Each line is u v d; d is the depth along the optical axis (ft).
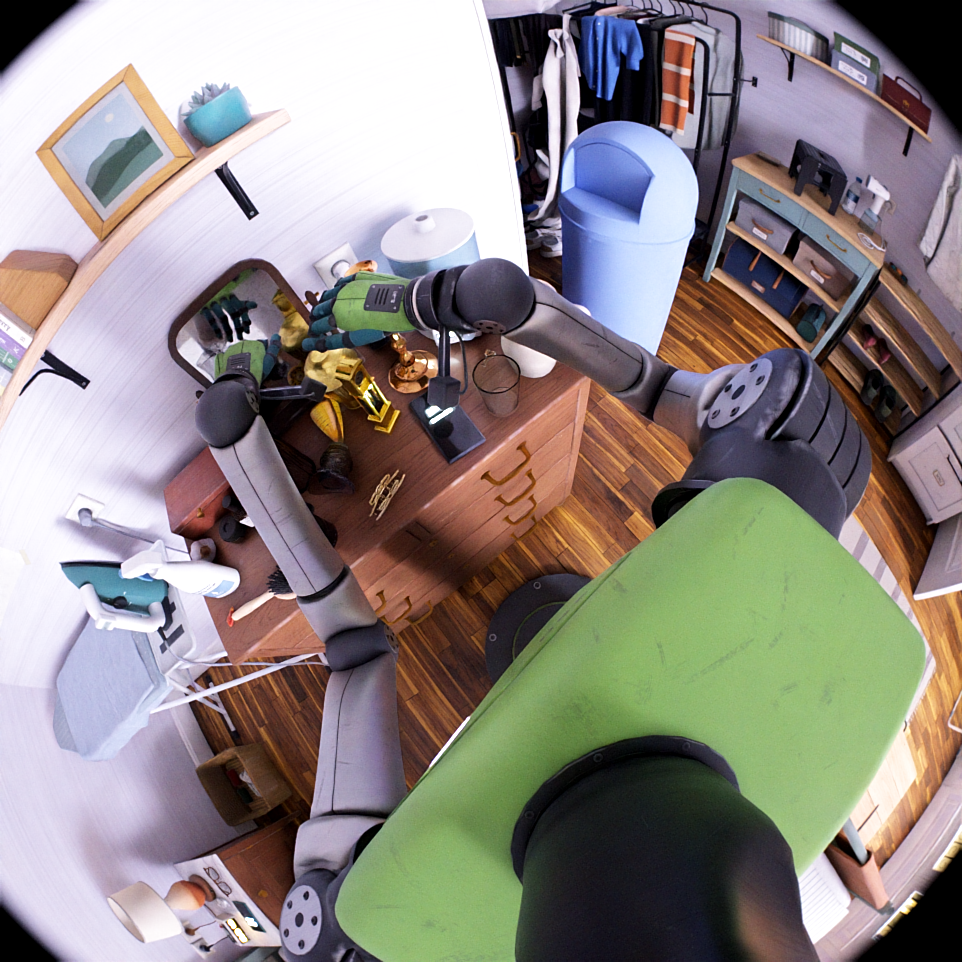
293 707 4.610
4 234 0.530
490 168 2.204
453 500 2.375
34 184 0.503
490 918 0.253
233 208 1.463
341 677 1.304
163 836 2.508
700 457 0.626
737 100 2.527
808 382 0.465
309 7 0.649
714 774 0.231
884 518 3.454
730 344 4.988
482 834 0.304
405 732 4.241
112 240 0.810
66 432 1.563
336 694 1.173
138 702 2.010
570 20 2.307
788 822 0.209
